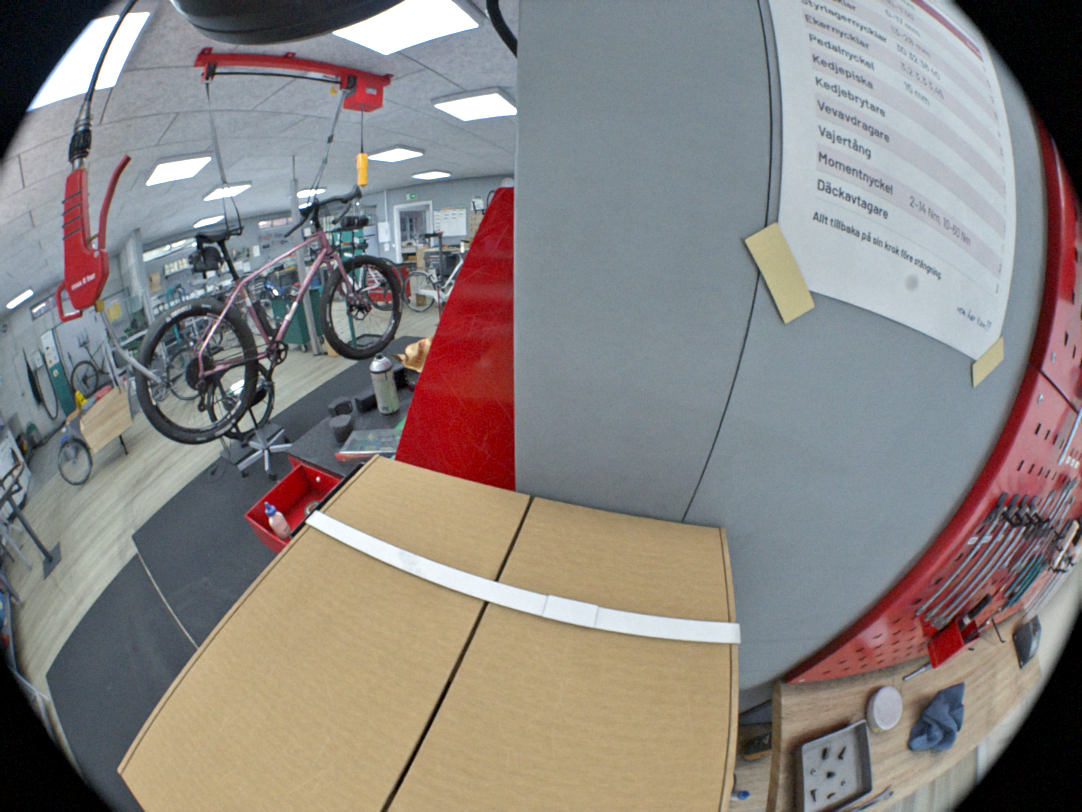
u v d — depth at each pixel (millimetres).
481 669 123
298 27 101
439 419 297
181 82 450
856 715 190
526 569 175
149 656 567
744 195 111
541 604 154
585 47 94
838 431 144
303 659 111
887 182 74
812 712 233
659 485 199
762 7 51
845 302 114
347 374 3316
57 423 1763
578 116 115
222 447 2111
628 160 120
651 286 146
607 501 217
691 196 120
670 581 165
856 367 126
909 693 158
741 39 69
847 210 93
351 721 90
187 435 1050
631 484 204
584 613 149
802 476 165
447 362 265
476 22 866
